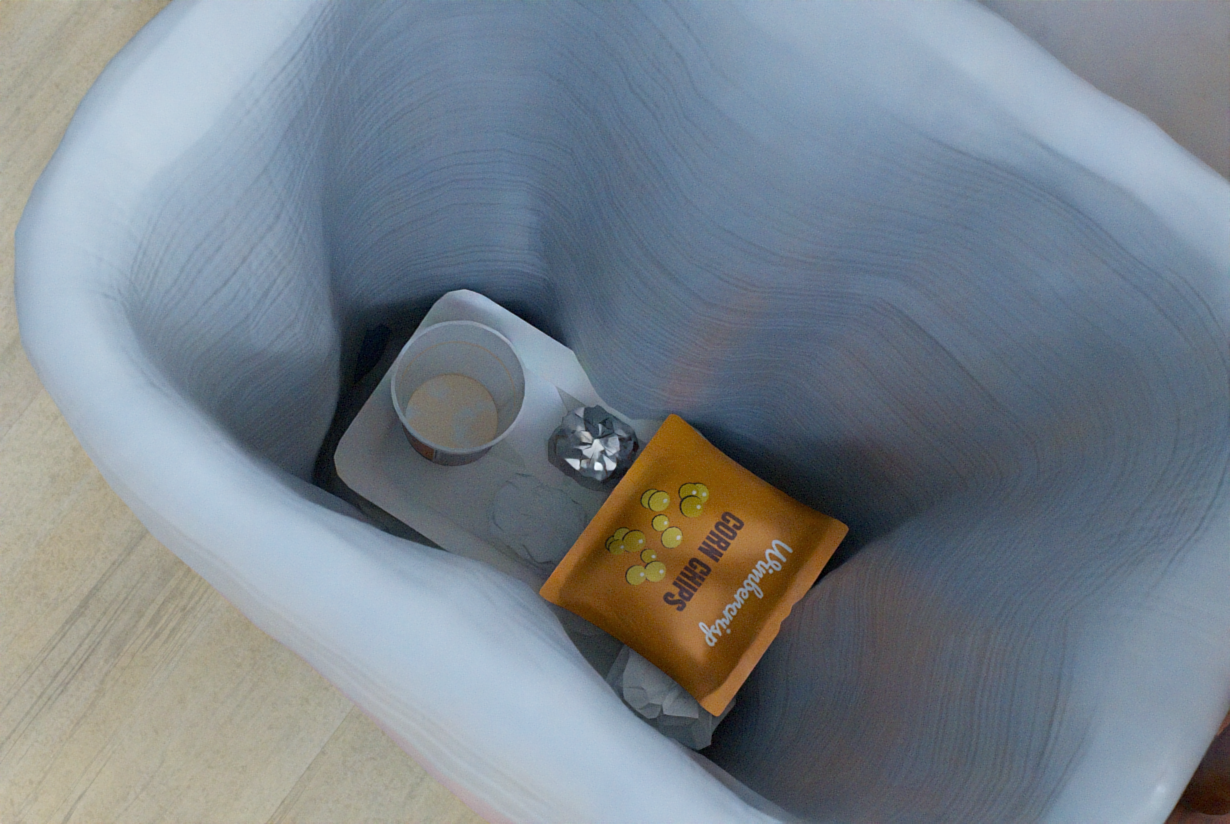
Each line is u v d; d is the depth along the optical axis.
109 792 1.000
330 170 0.671
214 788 1.003
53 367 0.476
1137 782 0.451
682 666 0.824
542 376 0.919
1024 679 0.524
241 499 0.467
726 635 0.825
